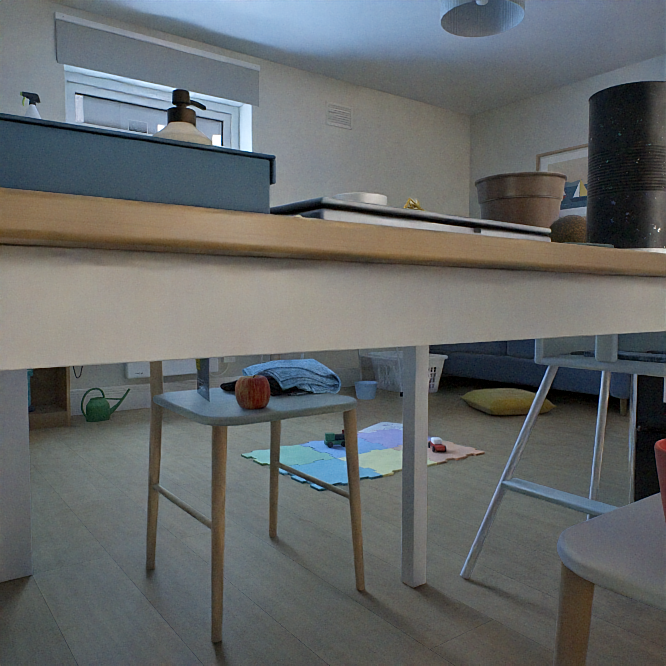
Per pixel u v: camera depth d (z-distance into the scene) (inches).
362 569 55.96
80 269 14.06
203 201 15.53
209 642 47.48
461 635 48.58
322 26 145.18
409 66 169.91
